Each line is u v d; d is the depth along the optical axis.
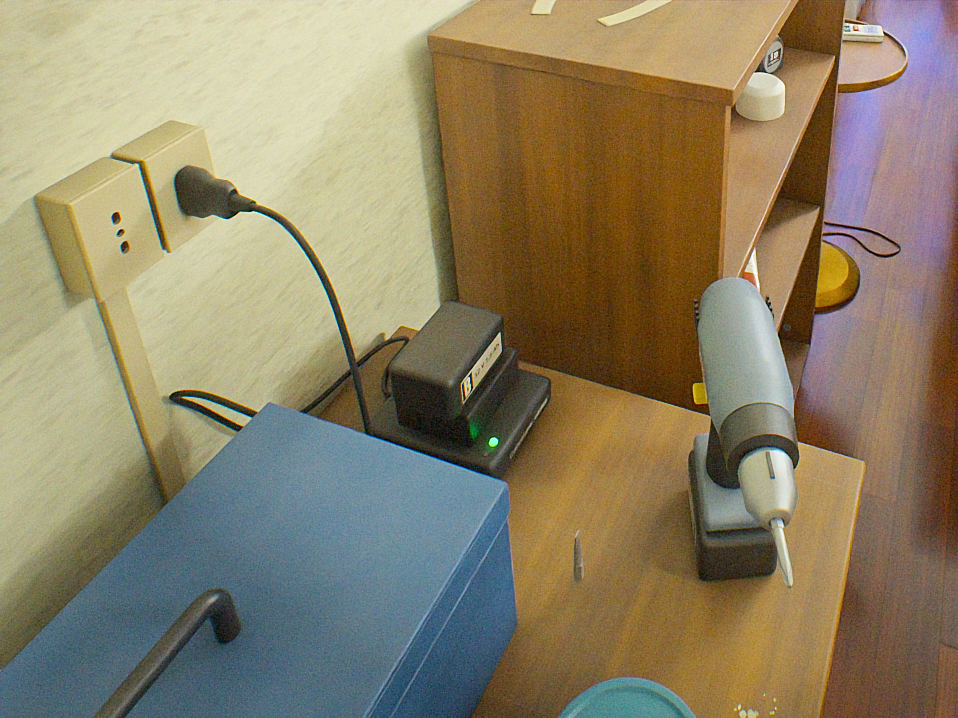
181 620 0.427
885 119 2.771
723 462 0.634
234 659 0.447
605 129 0.800
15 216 0.502
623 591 0.624
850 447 1.626
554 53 0.788
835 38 1.480
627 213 0.831
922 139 2.663
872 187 2.418
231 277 0.669
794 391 1.648
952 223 2.274
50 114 0.513
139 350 0.590
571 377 0.805
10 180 0.496
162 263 0.605
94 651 0.449
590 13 0.875
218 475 0.545
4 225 0.497
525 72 0.805
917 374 1.795
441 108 0.857
